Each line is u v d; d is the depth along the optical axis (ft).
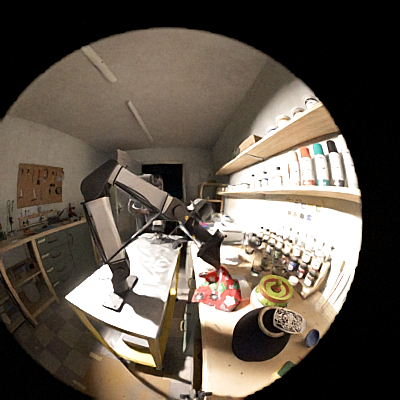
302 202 1.143
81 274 4.314
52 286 2.517
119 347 1.461
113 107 3.019
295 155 0.917
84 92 1.597
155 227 2.880
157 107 3.413
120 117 3.861
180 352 1.819
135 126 4.879
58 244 3.199
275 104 0.916
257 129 2.075
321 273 0.457
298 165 0.931
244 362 0.248
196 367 0.788
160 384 0.714
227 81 1.462
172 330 2.648
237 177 4.039
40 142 2.372
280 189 1.323
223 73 1.162
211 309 0.904
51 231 2.827
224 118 3.652
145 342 1.564
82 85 1.215
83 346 1.366
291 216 1.462
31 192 2.683
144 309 0.998
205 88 2.074
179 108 3.457
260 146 1.663
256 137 1.764
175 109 3.544
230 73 1.063
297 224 1.288
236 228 2.747
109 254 1.045
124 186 0.934
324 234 0.611
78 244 4.343
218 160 6.354
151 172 17.657
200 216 1.226
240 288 1.121
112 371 0.882
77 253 4.235
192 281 2.475
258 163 2.500
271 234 1.891
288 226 1.545
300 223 1.208
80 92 1.503
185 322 2.503
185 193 8.497
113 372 0.858
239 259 1.753
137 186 1.014
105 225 0.999
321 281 0.421
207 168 7.939
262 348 0.216
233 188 3.691
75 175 5.476
